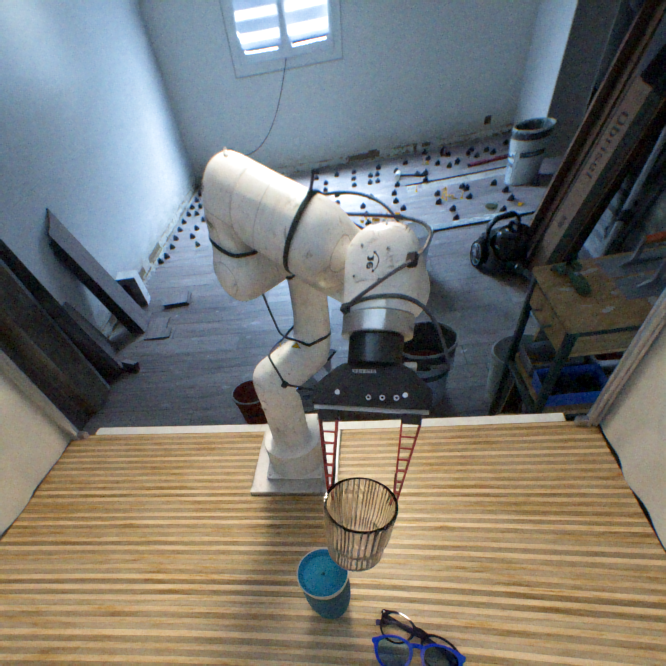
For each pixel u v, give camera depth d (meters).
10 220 2.379
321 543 0.785
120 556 0.831
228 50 4.288
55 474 1.011
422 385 0.418
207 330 2.999
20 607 0.791
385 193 4.190
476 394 2.182
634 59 2.297
